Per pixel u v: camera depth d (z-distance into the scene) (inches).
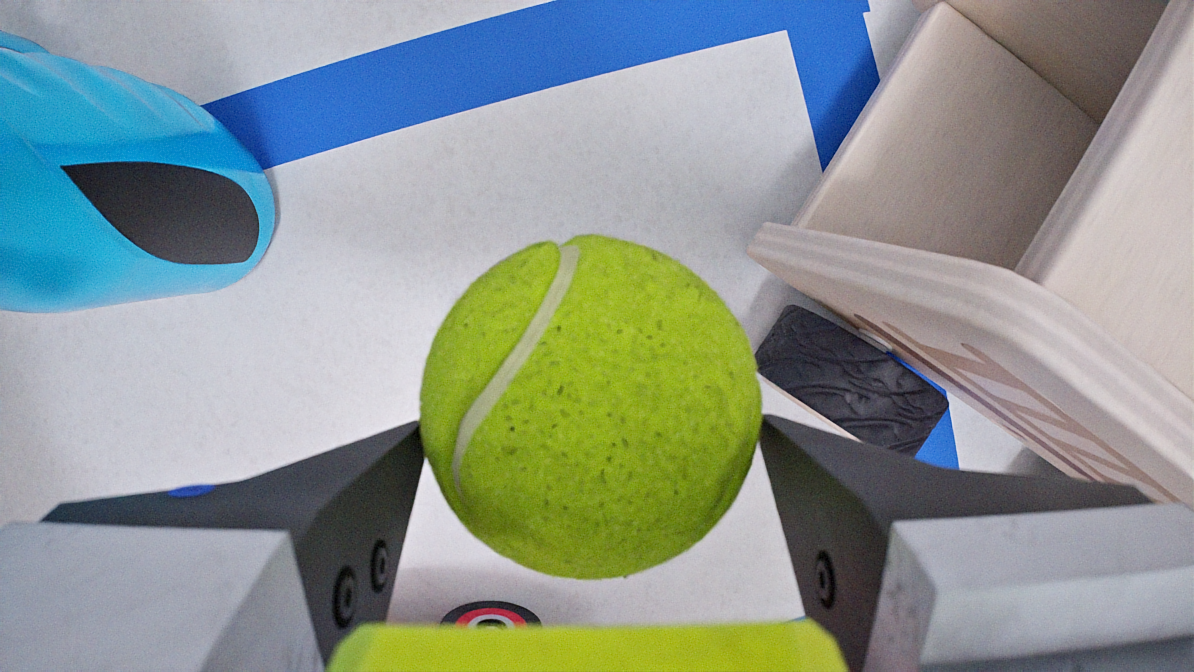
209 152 9.00
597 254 4.61
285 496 3.42
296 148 11.31
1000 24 9.23
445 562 12.35
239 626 2.43
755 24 11.17
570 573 4.66
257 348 11.77
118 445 11.96
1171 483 6.33
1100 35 8.06
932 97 9.70
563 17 11.11
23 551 2.72
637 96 11.31
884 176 9.85
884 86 9.81
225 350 11.76
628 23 11.14
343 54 11.13
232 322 11.70
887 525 2.99
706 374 4.32
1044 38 8.87
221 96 11.17
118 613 2.39
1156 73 5.39
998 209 9.94
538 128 11.36
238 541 2.83
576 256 4.76
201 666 2.17
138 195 7.36
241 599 2.49
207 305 11.65
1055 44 8.83
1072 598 2.47
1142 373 5.39
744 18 11.16
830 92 11.34
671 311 4.39
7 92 5.68
